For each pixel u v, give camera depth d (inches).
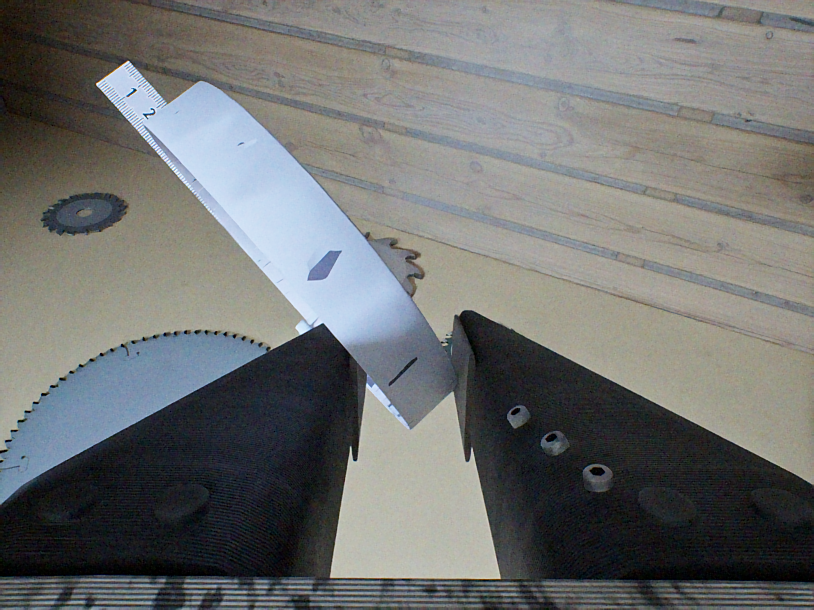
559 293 25.52
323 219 3.21
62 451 17.94
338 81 24.87
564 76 20.89
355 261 3.26
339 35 23.55
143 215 28.17
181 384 20.23
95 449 2.20
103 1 27.51
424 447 18.98
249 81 26.82
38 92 33.54
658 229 22.96
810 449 19.87
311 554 2.06
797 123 18.78
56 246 25.90
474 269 26.47
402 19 22.07
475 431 3.48
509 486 2.45
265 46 25.32
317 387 2.96
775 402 21.41
